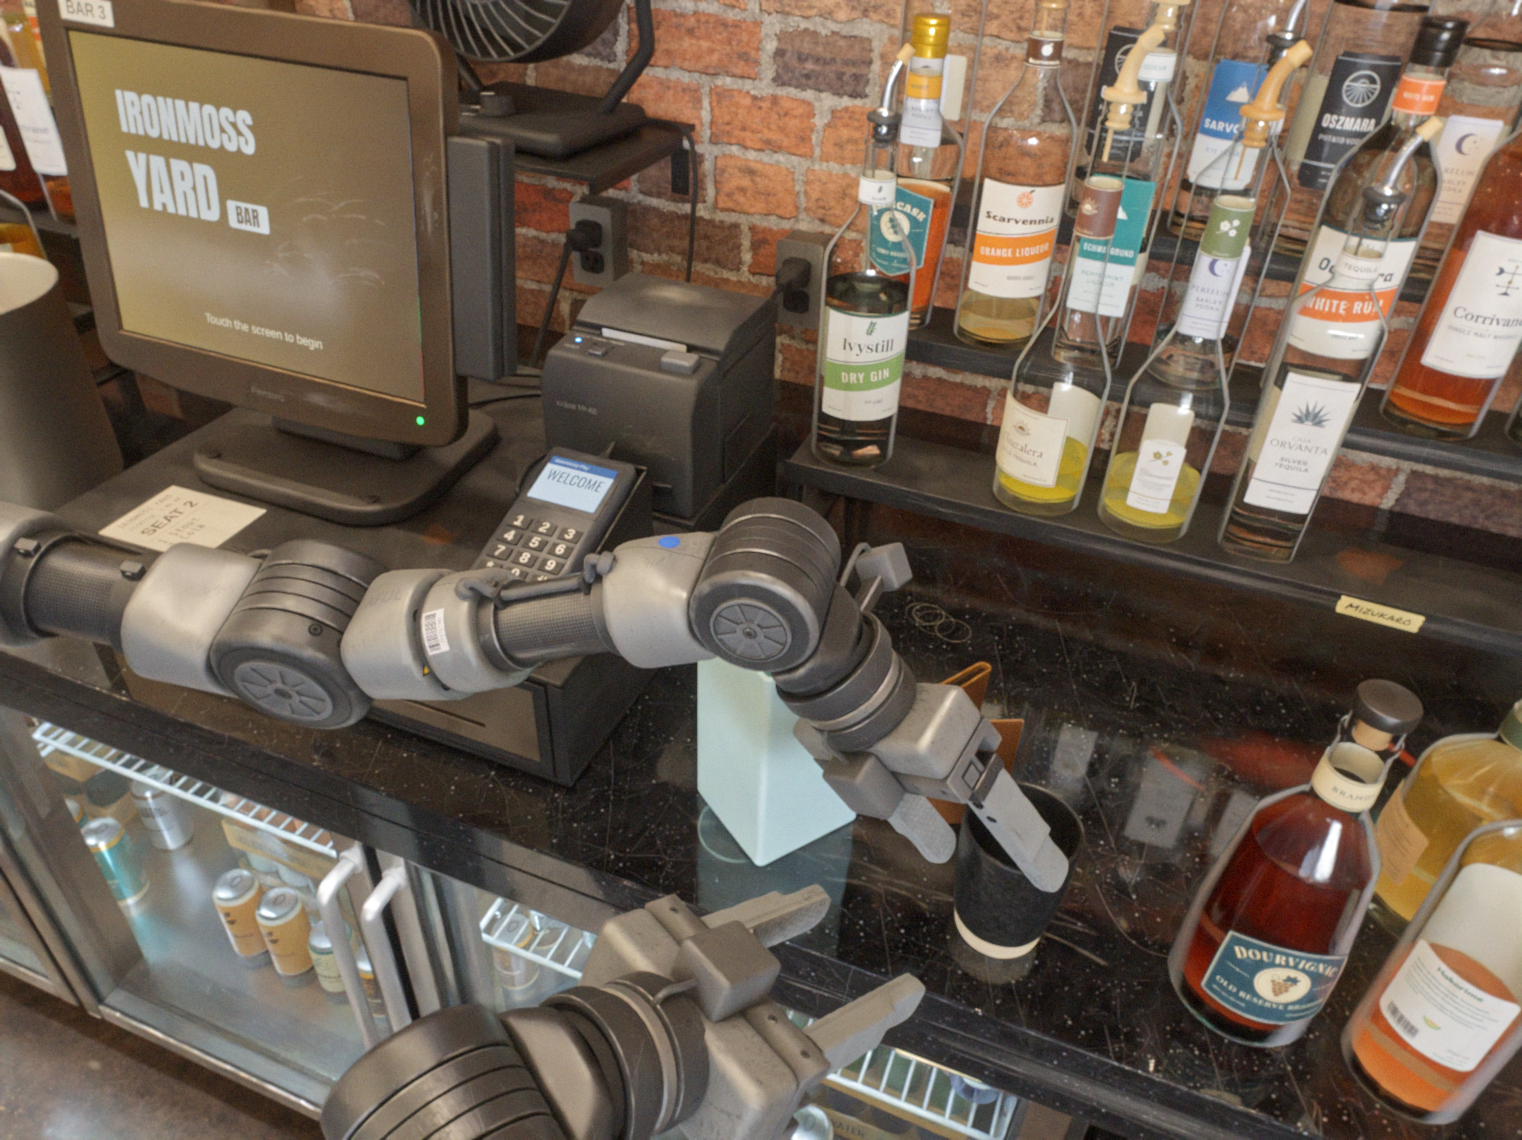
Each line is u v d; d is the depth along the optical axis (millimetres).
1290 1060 670
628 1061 409
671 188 1319
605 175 1101
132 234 863
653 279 991
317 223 795
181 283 866
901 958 717
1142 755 880
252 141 786
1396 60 886
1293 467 880
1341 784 578
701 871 767
